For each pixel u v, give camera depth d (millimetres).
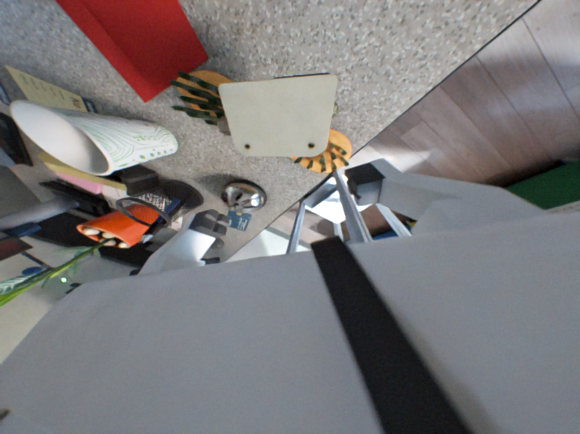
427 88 141
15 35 161
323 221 1476
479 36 116
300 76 91
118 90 185
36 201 807
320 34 128
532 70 604
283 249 1529
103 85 183
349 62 137
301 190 254
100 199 367
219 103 134
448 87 676
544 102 662
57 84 191
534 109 683
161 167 266
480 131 773
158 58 155
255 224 349
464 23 113
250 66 150
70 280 382
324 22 123
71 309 53
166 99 184
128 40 149
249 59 146
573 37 536
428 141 840
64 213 451
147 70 164
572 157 790
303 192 256
